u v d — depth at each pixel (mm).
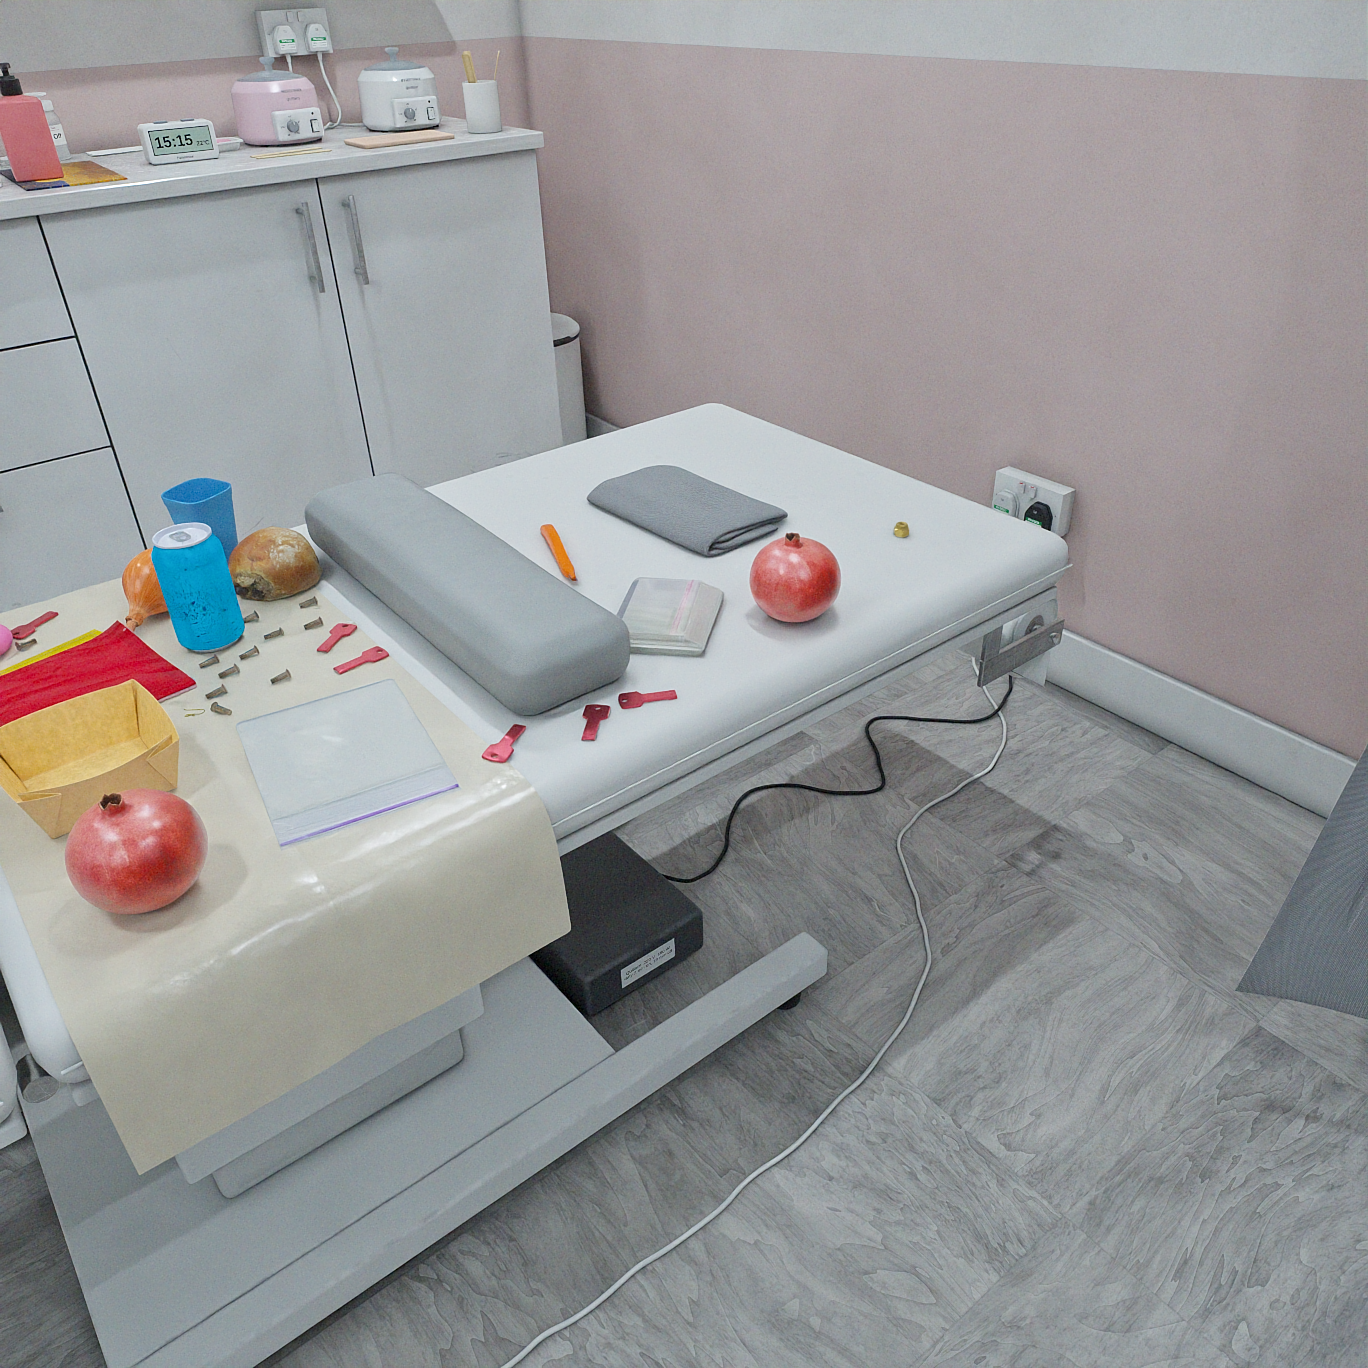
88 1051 750
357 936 853
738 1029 1440
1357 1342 1132
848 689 1151
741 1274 1208
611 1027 1492
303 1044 852
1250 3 1479
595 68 2594
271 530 1230
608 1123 1370
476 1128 1290
